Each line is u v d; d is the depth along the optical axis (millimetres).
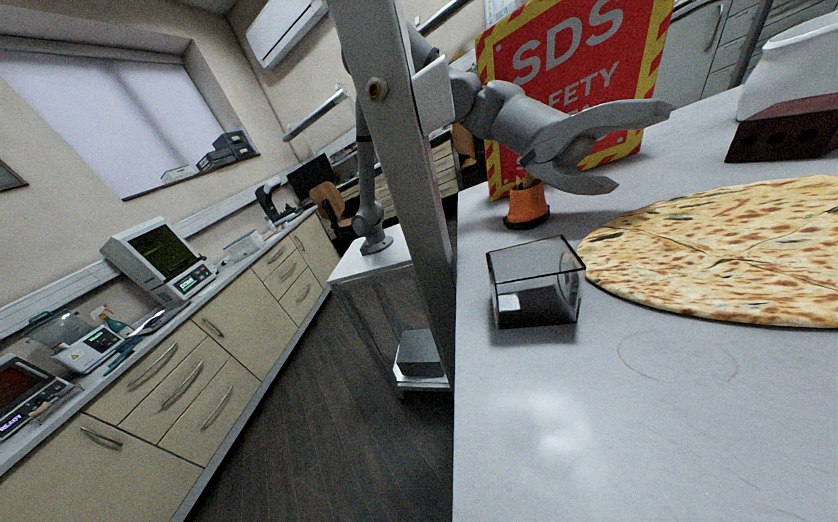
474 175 2654
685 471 153
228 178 2228
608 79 409
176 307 1450
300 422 1367
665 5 348
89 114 1616
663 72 1526
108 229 1465
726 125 399
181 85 2173
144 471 1020
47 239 1254
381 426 1120
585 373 219
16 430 959
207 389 1277
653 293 236
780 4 1253
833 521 121
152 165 1903
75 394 964
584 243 329
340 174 3117
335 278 749
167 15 1917
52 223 1275
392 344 1510
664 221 292
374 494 920
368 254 776
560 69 419
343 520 901
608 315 250
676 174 365
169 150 2024
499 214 525
